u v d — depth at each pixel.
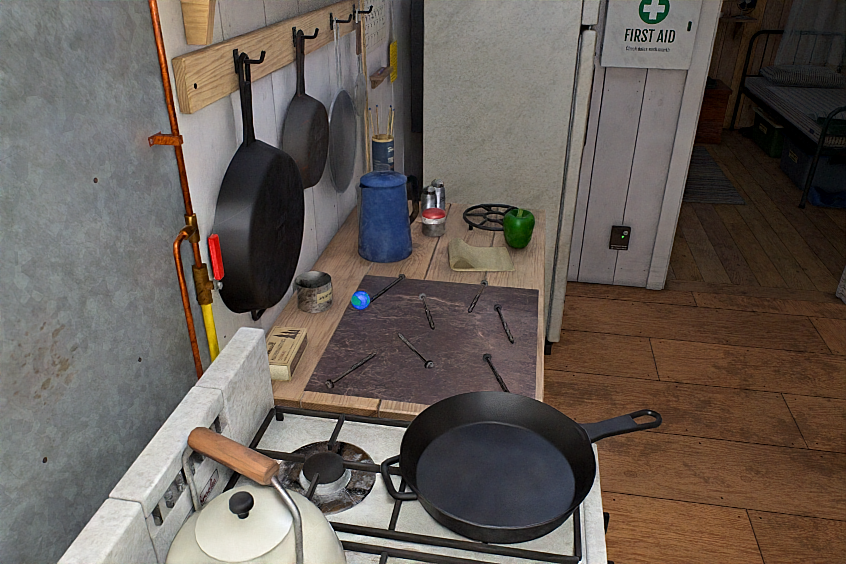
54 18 0.656
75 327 0.729
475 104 2.270
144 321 0.865
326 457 0.949
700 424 2.400
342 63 1.650
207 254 1.027
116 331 0.806
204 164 0.993
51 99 0.662
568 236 2.442
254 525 0.644
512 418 0.982
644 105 2.904
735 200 4.385
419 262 1.561
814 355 2.792
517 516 0.831
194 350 0.944
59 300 0.700
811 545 1.924
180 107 0.904
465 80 2.237
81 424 0.754
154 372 0.900
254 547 0.627
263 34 1.115
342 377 1.147
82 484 0.765
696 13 2.574
